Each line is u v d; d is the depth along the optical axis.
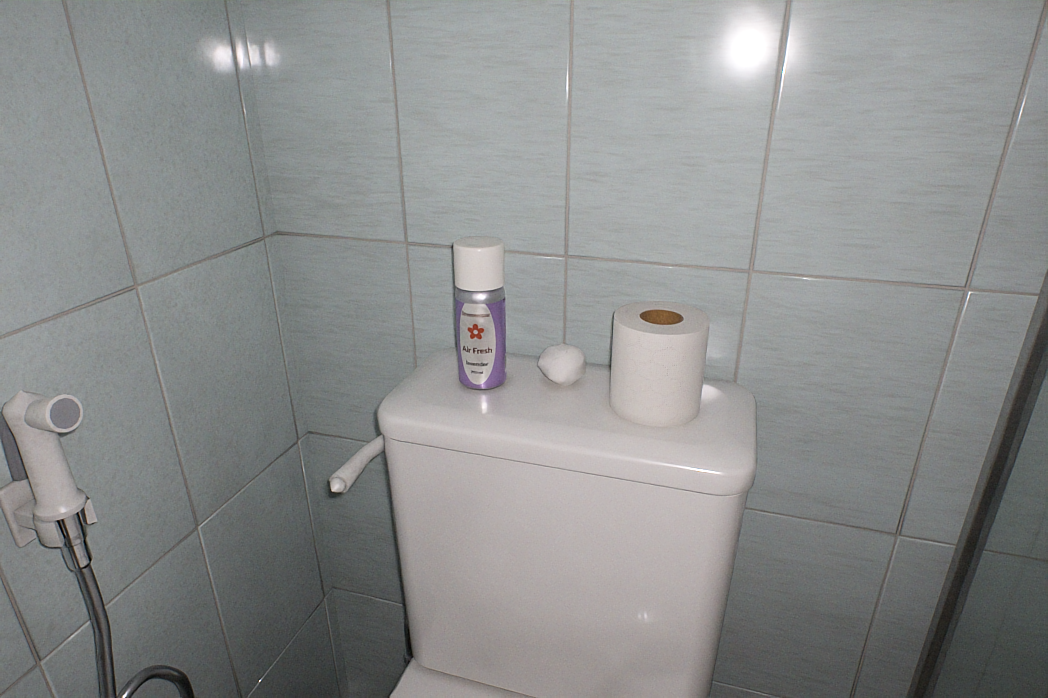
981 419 0.697
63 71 0.573
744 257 0.704
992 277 0.642
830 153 0.642
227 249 0.786
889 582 0.803
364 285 0.861
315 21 0.743
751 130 0.654
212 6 0.721
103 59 0.607
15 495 0.566
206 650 0.834
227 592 0.860
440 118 0.744
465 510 0.702
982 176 0.612
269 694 0.977
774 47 0.621
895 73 0.601
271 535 0.936
